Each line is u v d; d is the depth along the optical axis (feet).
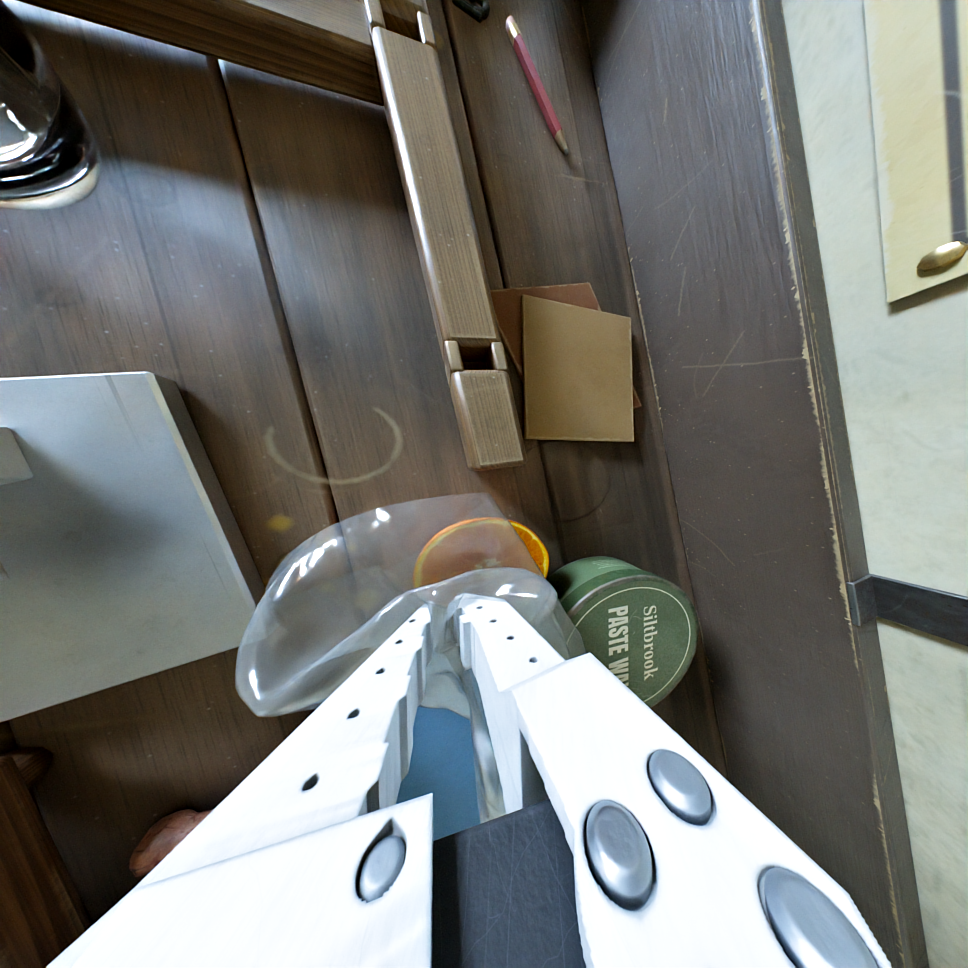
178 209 0.376
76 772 0.334
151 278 0.365
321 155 0.433
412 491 0.468
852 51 0.324
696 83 0.426
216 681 0.379
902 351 0.338
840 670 0.421
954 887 0.401
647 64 0.490
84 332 0.344
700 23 0.405
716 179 0.430
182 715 0.367
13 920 0.260
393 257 0.465
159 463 0.335
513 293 0.524
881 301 0.345
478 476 0.506
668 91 0.467
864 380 0.373
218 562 0.352
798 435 0.405
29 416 0.301
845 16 0.323
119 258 0.356
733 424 0.490
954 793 0.380
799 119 0.367
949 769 0.380
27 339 0.328
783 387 0.409
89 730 0.338
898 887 0.416
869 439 0.381
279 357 0.410
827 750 0.464
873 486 0.387
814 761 0.489
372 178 0.457
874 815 0.422
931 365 0.321
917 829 0.425
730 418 0.492
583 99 0.601
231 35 0.358
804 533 0.426
